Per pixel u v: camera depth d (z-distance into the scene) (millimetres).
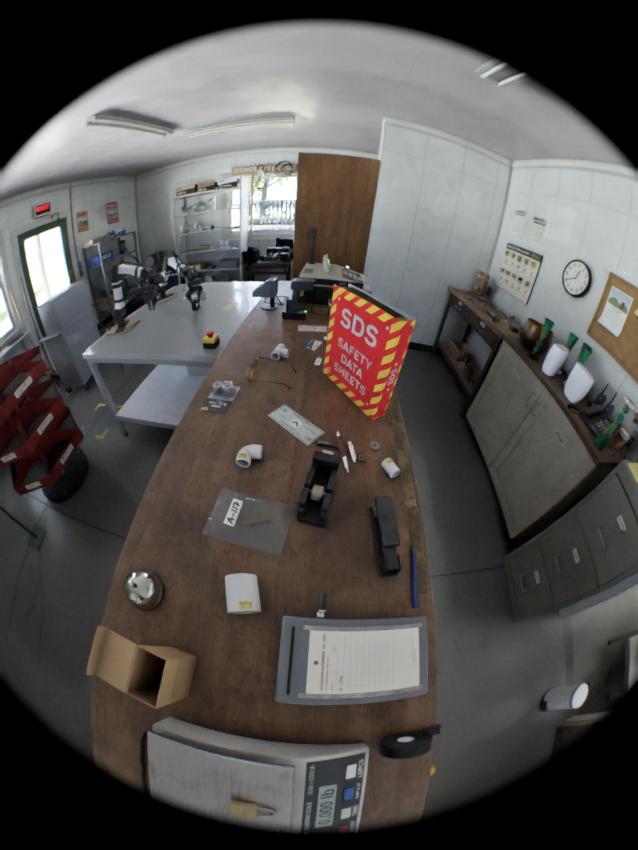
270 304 1302
